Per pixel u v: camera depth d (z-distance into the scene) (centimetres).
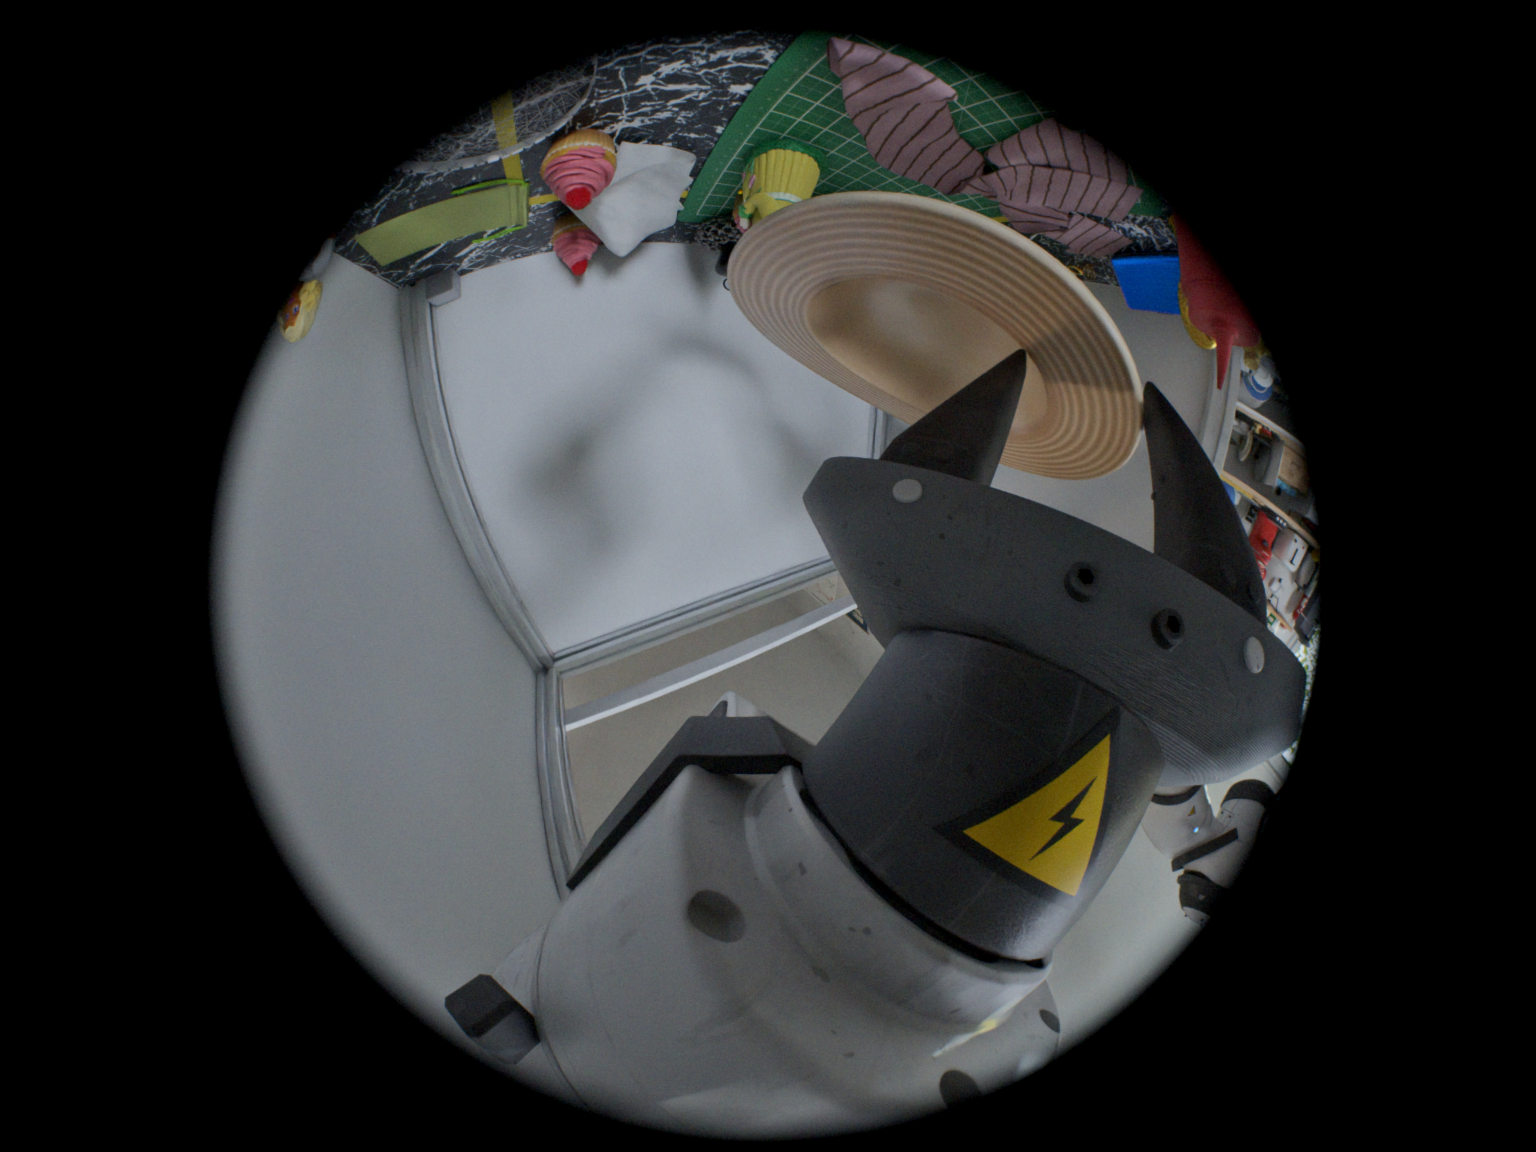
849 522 5.5
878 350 17.2
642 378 36.5
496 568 34.8
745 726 5.8
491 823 16.6
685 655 181.5
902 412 22.4
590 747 127.2
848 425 59.4
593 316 27.8
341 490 8.4
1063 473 12.6
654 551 52.3
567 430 34.9
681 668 53.2
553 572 43.8
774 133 6.9
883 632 5.9
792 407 51.2
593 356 31.2
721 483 52.4
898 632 5.2
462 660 24.4
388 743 9.5
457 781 15.3
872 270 7.1
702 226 21.4
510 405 28.4
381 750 8.5
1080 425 7.8
